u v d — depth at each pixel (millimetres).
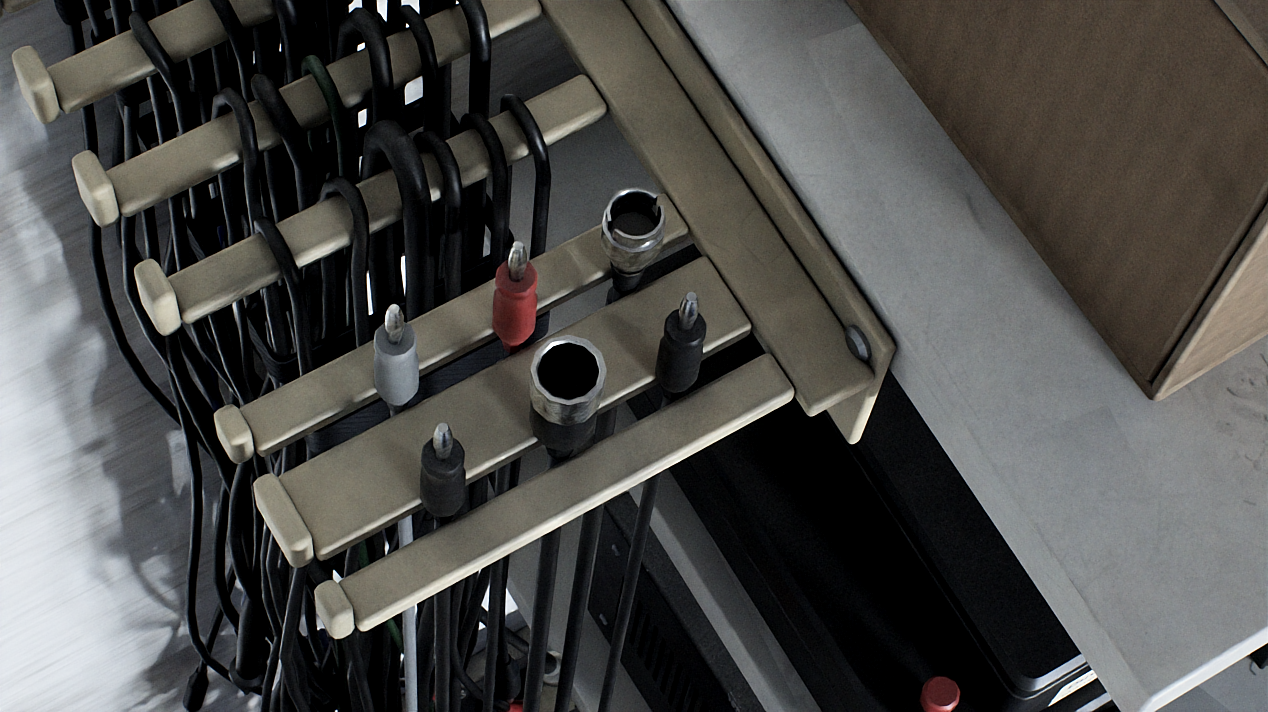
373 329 683
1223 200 506
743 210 608
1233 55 477
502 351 685
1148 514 567
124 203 599
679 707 1161
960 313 583
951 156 599
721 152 614
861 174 596
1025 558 577
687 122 616
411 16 610
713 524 915
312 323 693
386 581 566
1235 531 567
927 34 583
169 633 1274
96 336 959
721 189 610
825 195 593
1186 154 509
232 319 810
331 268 640
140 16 612
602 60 622
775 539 872
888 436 835
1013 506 569
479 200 685
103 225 599
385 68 603
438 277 766
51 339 941
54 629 1186
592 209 977
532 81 978
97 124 833
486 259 685
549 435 559
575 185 980
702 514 922
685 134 615
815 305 600
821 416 853
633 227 578
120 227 847
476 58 620
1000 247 591
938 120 600
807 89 604
